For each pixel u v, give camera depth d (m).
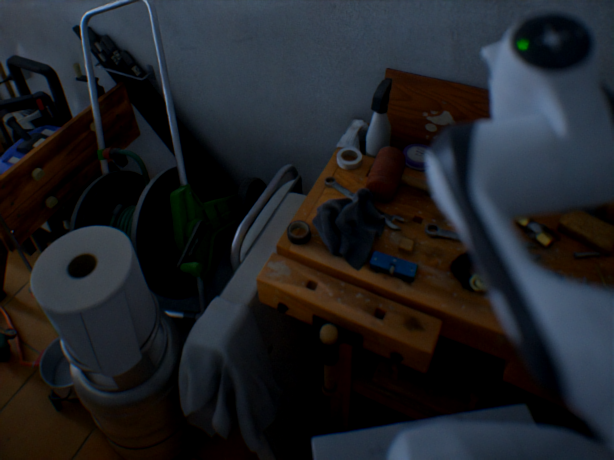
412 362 0.937
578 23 0.447
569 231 1.051
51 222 2.019
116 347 1.115
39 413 1.651
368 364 1.328
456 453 0.492
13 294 2.030
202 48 1.627
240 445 1.535
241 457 1.508
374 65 1.340
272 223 1.315
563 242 1.051
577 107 0.432
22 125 1.910
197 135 1.901
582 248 1.035
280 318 1.256
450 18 1.165
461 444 0.500
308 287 1.039
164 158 2.100
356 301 0.986
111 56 1.835
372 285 1.018
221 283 1.718
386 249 1.078
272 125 1.665
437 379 1.200
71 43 1.964
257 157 1.800
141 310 1.174
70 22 1.895
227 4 1.472
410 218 1.138
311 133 1.597
